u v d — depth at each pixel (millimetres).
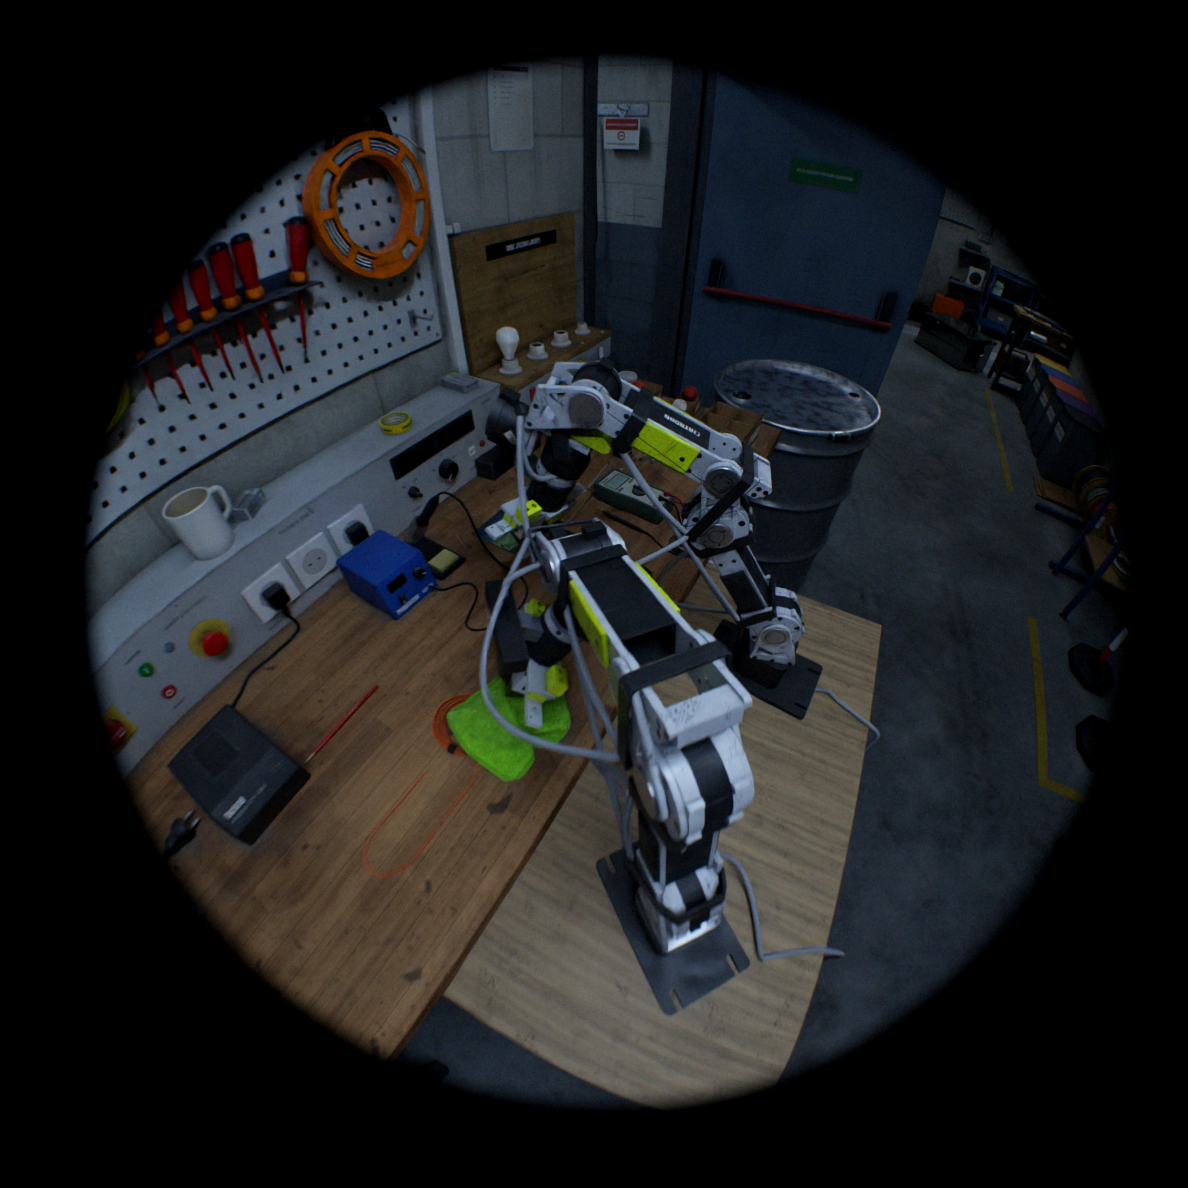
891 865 1341
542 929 570
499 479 1156
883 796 1497
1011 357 3926
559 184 1153
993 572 2281
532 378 1178
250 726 613
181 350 579
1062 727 1651
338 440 917
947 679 1824
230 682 735
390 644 806
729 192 1848
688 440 535
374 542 862
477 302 1074
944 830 1408
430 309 969
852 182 1627
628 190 2216
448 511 1064
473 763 667
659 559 973
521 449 533
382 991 464
